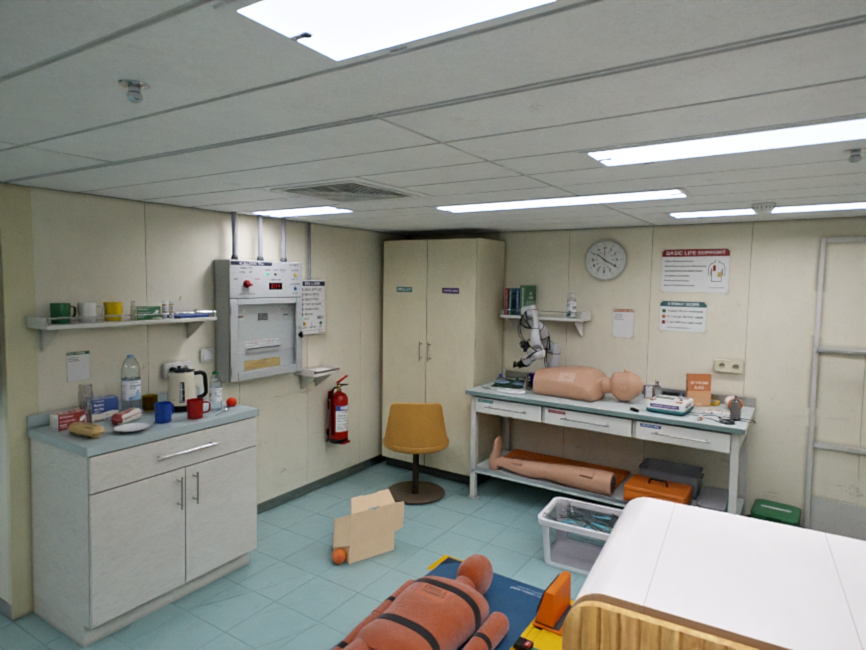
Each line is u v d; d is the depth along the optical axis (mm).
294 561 3291
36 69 1152
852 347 3497
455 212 3359
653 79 1140
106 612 2550
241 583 3057
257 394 3863
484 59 1044
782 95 1239
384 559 3324
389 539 3417
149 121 1507
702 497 3632
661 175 2154
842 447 3530
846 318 3505
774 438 3742
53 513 2651
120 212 3044
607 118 1417
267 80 1174
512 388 4289
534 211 3306
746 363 3805
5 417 2690
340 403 4335
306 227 4158
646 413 3549
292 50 1018
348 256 4554
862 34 944
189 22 917
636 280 4162
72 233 2857
